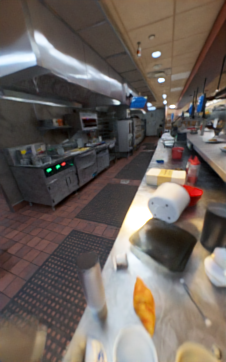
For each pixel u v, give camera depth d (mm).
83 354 115
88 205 2530
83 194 2983
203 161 1634
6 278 1372
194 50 2423
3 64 1289
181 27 1793
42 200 2382
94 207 2452
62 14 1389
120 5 1388
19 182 2407
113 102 3697
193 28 1833
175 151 1766
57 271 1398
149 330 329
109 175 3989
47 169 2134
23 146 2340
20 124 2479
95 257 288
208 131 2875
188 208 794
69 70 1650
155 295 408
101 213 2274
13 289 1269
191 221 691
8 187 2380
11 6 1046
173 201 609
